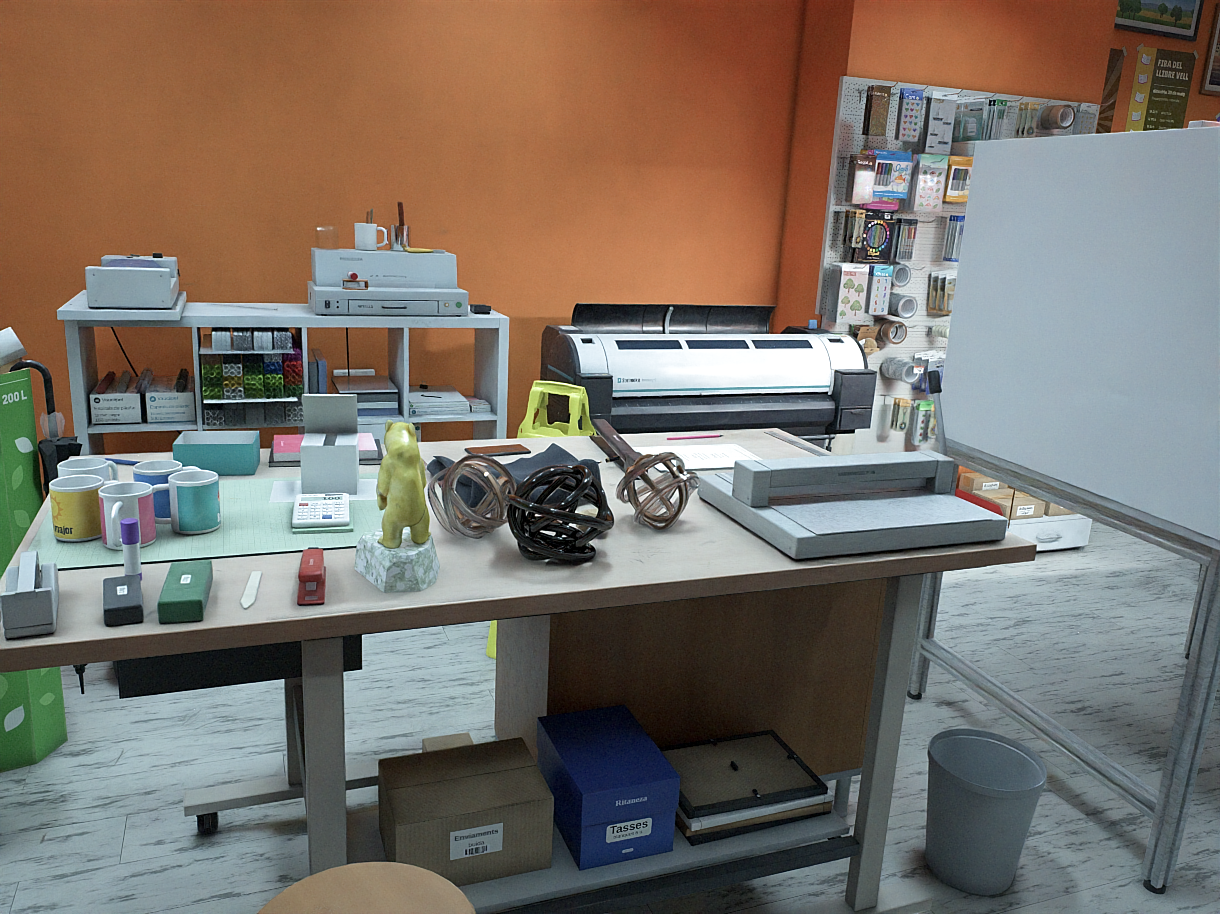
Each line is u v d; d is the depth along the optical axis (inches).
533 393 128.51
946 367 117.27
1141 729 122.64
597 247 169.77
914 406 182.43
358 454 80.48
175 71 140.12
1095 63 178.69
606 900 72.14
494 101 157.20
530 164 161.88
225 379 129.31
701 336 151.38
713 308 167.10
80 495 63.55
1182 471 86.98
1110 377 94.17
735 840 78.61
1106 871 95.21
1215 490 83.96
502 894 71.14
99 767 103.39
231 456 80.97
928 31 164.61
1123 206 92.05
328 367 158.52
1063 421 100.01
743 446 100.69
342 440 77.87
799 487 75.90
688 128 170.19
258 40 142.90
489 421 150.01
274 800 93.96
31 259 139.67
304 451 75.64
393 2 148.11
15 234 138.18
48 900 84.12
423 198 157.09
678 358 146.24
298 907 51.07
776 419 152.42
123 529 57.99
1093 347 96.01
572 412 125.95
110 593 54.58
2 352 99.86
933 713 123.89
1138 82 202.95
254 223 149.02
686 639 88.68
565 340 142.90
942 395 118.16
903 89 157.96
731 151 174.20
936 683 131.94
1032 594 165.46
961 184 166.82
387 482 59.28
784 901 88.73
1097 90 180.41
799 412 153.54
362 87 149.59
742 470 74.38
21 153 135.97
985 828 88.16
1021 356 105.36
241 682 75.04
